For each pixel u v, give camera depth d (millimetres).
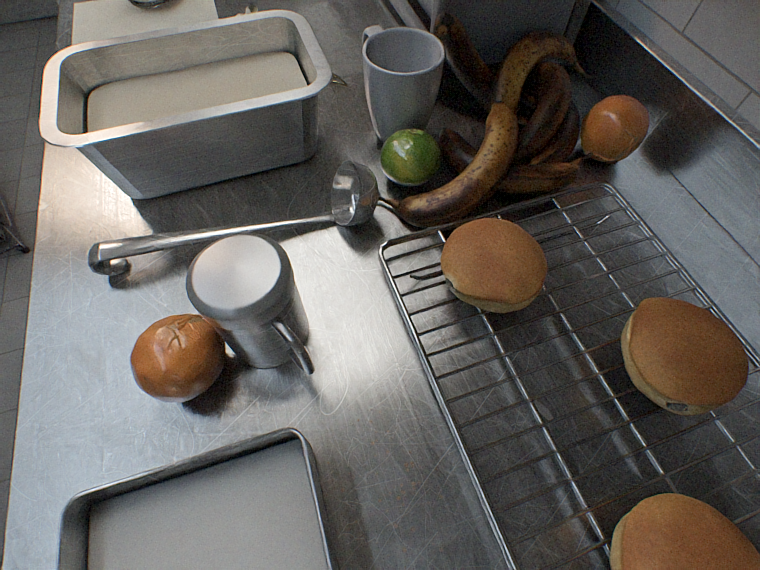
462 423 312
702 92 418
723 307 385
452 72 510
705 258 413
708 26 409
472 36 477
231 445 284
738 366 291
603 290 394
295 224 418
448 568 283
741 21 381
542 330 372
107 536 278
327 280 398
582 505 289
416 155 409
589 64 540
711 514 249
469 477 311
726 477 312
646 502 259
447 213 405
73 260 409
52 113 368
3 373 1274
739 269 406
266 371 352
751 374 353
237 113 387
